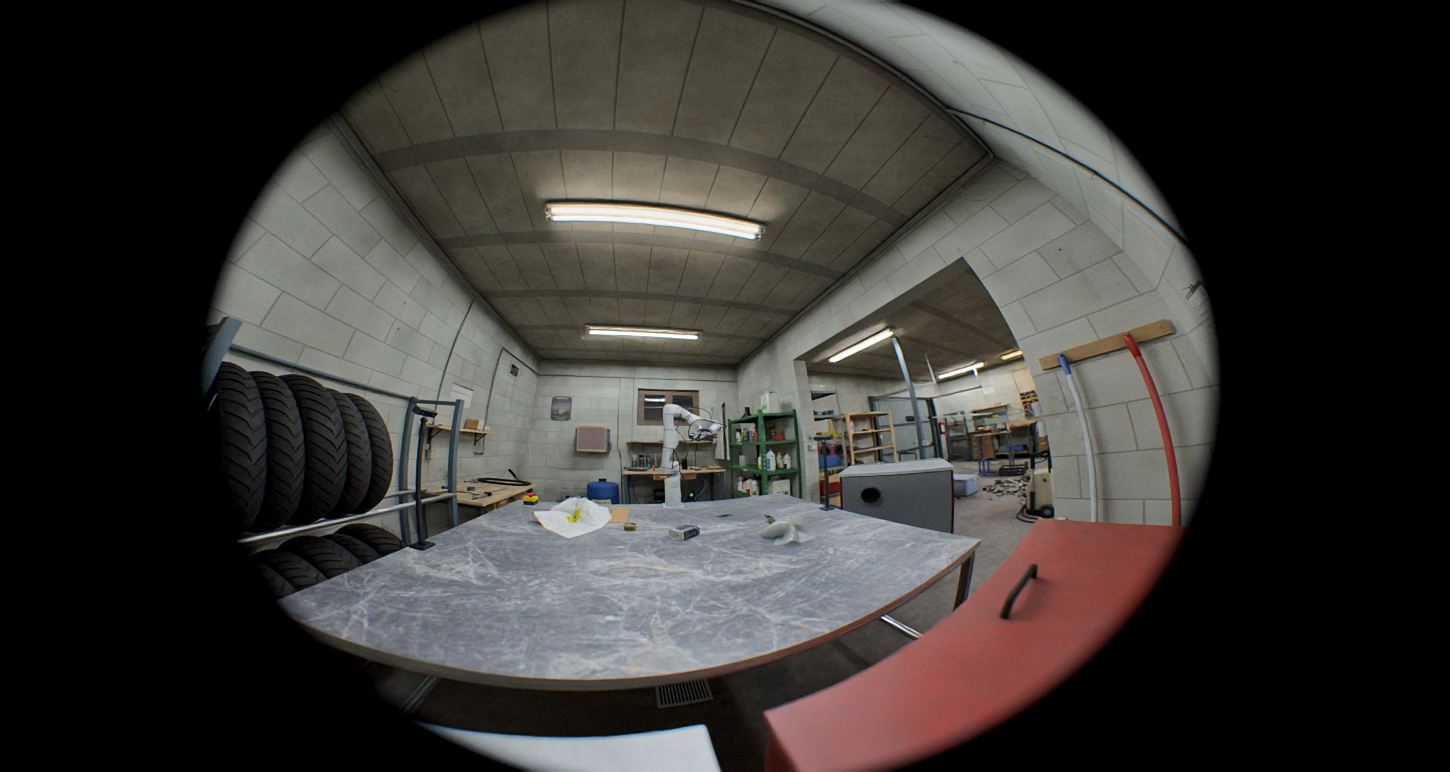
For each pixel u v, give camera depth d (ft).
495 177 2.154
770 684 1.289
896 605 0.994
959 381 16.158
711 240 4.485
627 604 1.210
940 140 1.511
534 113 1.328
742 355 11.598
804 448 7.114
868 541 2.054
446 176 1.778
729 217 3.787
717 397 12.390
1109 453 0.877
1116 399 0.879
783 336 8.649
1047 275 1.464
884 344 10.094
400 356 2.921
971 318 6.890
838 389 14.574
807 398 7.716
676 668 0.617
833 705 0.228
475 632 0.570
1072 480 1.195
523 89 0.950
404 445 2.915
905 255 3.678
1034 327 1.781
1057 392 1.539
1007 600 0.364
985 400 13.761
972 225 2.229
